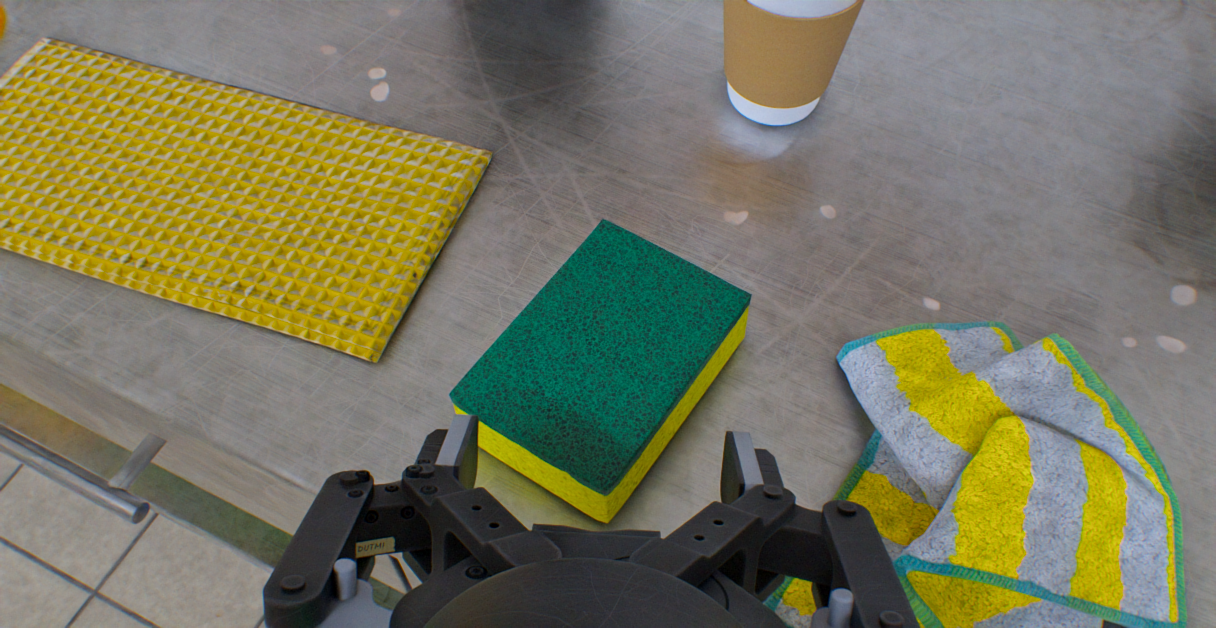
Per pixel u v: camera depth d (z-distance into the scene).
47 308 0.414
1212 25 0.515
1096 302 0.421
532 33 0.506
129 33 0.503
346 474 0.253
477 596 0.175
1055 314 0.417
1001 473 0.326
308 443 0.382
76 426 1.105
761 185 0.453
